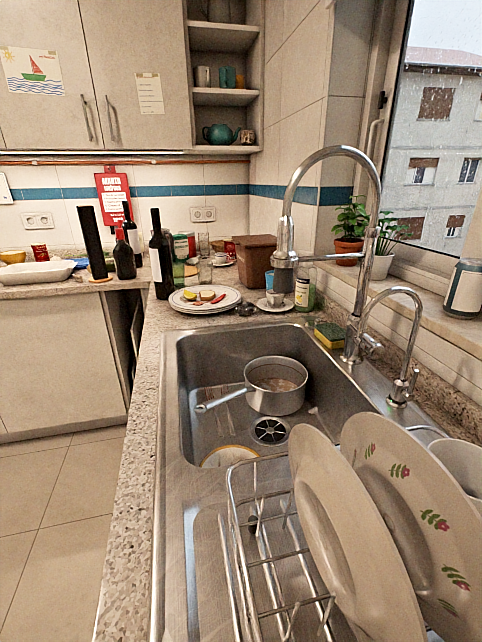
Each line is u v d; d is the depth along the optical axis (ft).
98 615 1.050
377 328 2.597
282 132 4.186
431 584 0.802
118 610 1.062
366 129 3.097
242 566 0.902
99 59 4.117
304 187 3.693
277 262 1.941
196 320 3.249
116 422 5.900
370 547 0.694
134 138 4.570
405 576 0.610
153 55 4.222
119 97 4.331
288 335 3.173
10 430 5.236
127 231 4.941
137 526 1.319
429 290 2.534
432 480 0.774
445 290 2.379
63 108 4.247
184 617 1.036
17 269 4.877
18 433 5.533
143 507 1.396
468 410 1.760
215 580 1.148
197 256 5.619
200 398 3.044
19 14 3.781
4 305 4.383
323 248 3.645
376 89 2.962
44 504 4.490
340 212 3.505
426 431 1.777
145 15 4.035
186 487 1.475
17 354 4.718
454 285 1.984
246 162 5.876
